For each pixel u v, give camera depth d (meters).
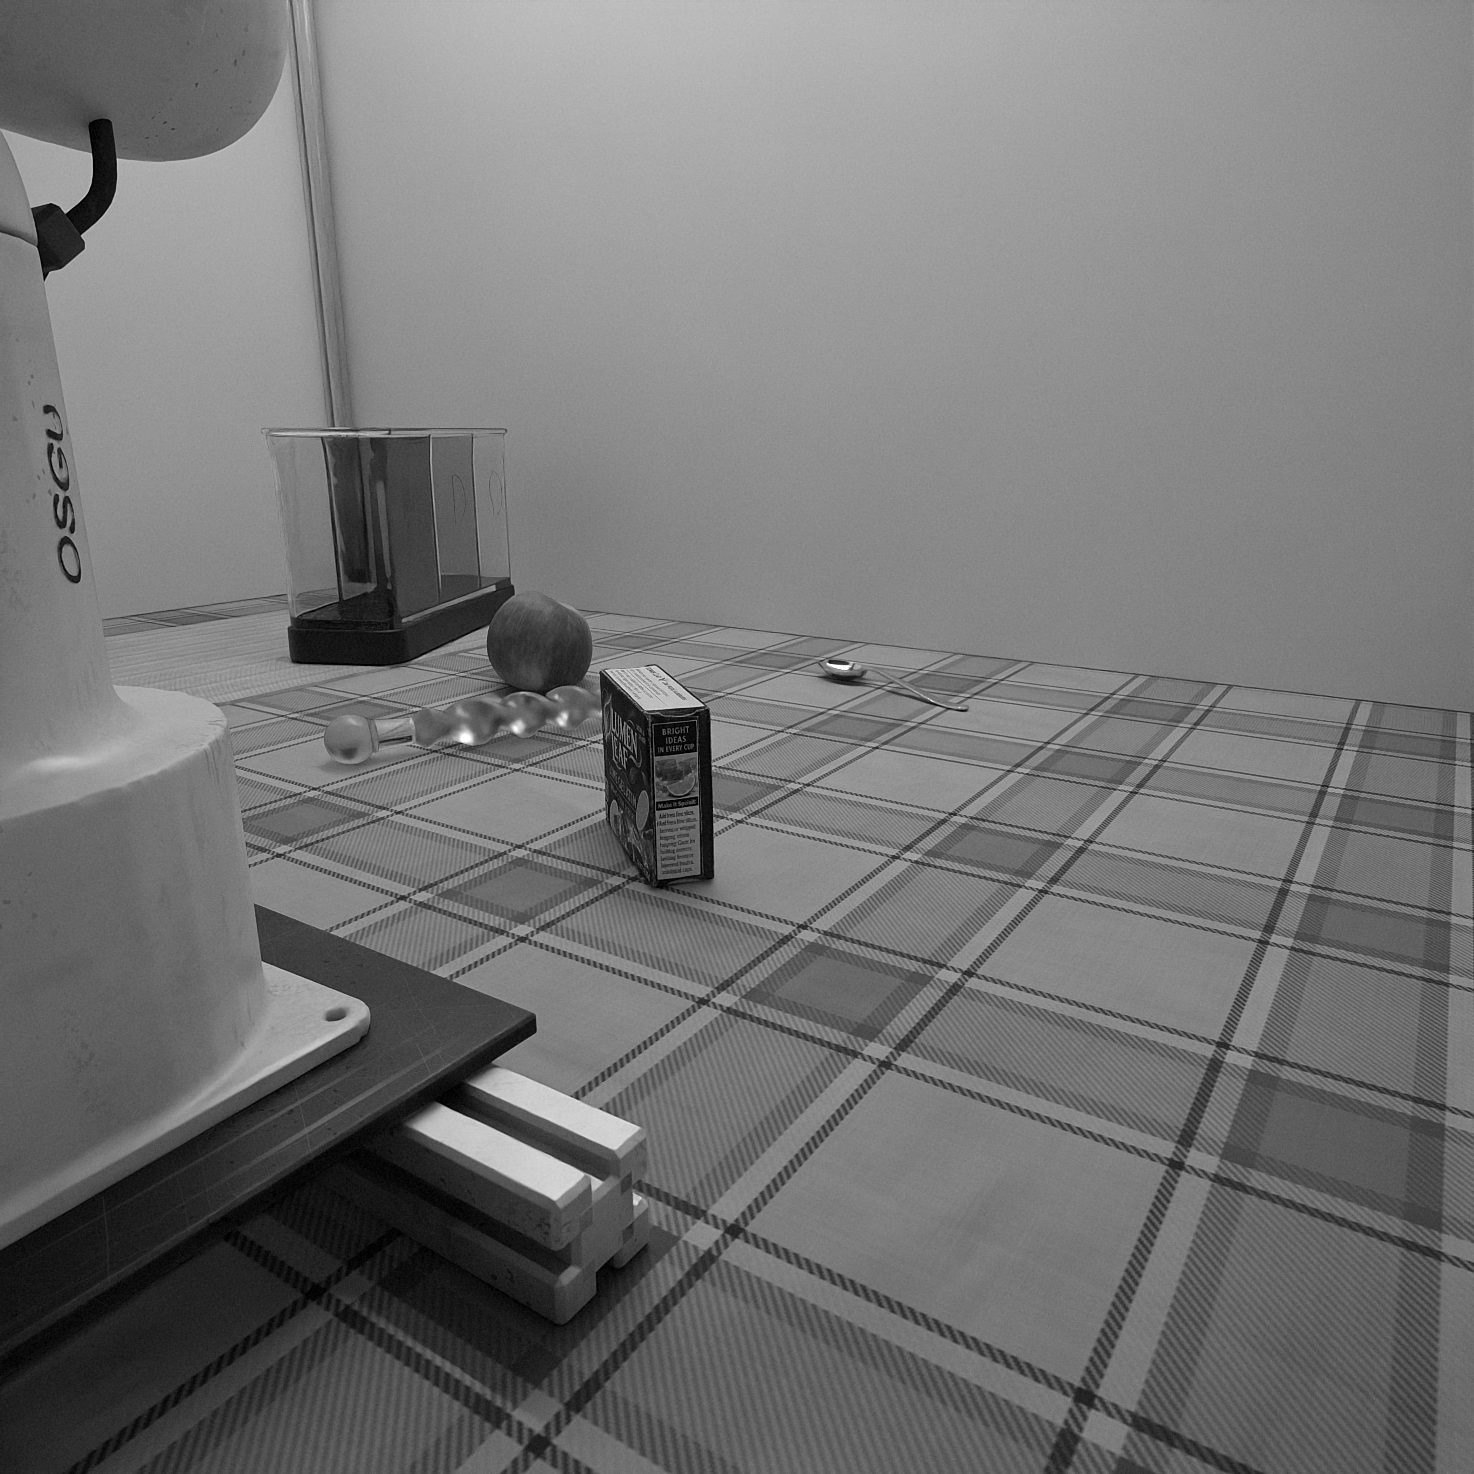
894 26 0.778
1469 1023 0.326
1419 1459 0.188
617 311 0.970
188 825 0.216
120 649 0.875
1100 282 0.742
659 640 0.923
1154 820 0.495
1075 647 0.811
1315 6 0.641
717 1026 0.325
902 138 0.794
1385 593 0.691
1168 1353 0.209
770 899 0.413
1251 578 0.733
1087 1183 0.257
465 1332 0.215
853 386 0.861
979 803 0.518
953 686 0.755
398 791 0.537
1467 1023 0.326
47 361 0.207
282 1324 0.217
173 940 0.213
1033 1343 0.212
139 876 0.203
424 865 0.446
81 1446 0.191
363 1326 0.216
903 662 0.834
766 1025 0.325
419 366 1.124
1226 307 0.703
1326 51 0.643
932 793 0.533
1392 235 0.646
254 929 0.253
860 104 0.805
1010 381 0.791
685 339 0.937
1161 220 0.713
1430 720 0.665
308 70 1.095
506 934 0.384
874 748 0.608
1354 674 0.712
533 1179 0.213
